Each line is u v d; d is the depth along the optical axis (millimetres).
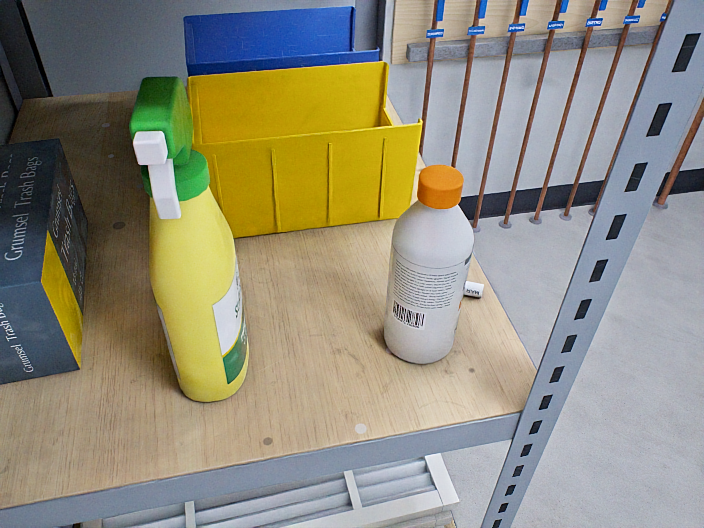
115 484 474
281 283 638
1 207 543
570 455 1557
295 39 881
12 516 467
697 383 1730
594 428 1616
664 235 2205
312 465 512
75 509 479
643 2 1718
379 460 531
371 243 687
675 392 1706
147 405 527
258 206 663
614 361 1781
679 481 1512
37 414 518
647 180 370
